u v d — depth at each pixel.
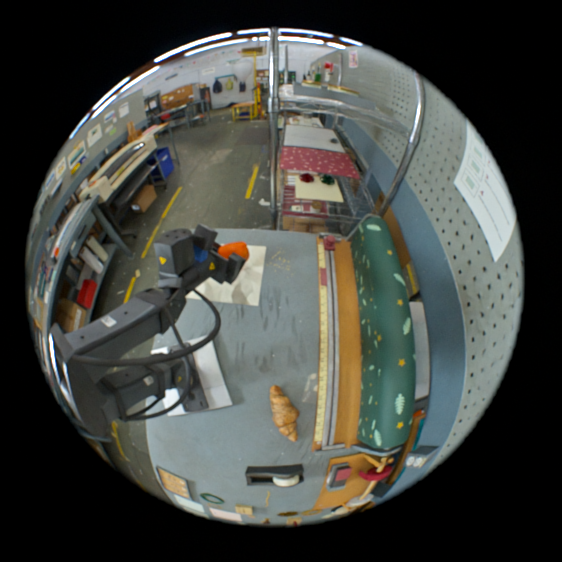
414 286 1.580
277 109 0.349
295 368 0.464
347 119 0.910
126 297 1.505
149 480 0.440
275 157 0.488
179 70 2.976
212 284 0.580
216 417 0.392
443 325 0.308
